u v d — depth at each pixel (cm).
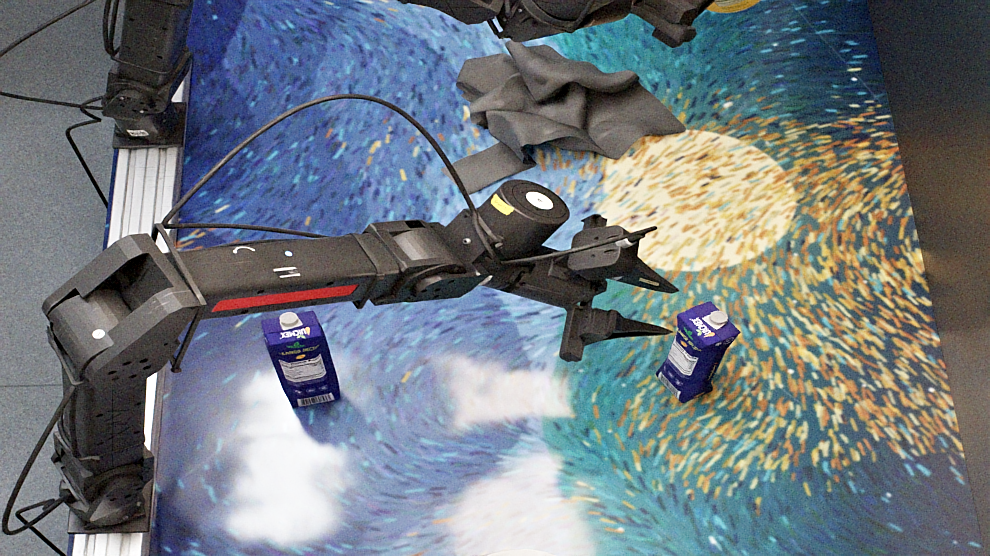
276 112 180.0
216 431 158.5
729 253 168.2
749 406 158.5
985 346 146.5
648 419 158.0
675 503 153.1
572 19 132.4
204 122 179.5
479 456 156.3
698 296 165.5
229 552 151.6
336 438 157.8
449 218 171.6
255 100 181.0
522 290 138.1
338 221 171.7
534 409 158.9
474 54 183.8
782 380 159.9
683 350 149.4
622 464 155.4
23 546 235.0
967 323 151.9
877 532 150.9
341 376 161.5
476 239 132.6
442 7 133.8
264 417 159.2
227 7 188.6
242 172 175.6
